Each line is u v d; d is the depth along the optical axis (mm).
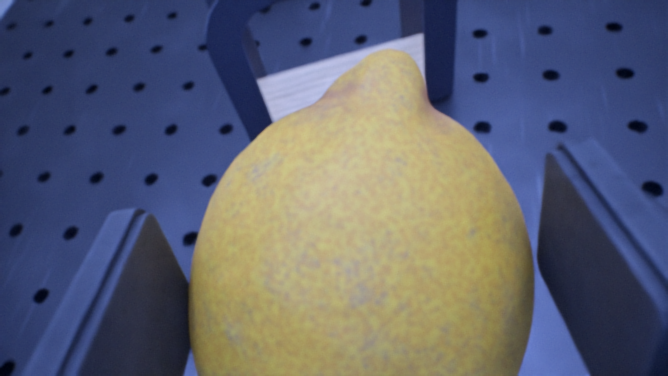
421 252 80
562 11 414
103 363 73
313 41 452
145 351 85
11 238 390
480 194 88
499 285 85
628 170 323
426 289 80
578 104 359
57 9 565
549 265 95
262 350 84
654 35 381
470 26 424
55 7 568
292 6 486
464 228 83
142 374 83
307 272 80
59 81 490
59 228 386
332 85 105
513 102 371
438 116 99
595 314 77
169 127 429
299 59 442
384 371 80
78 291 77
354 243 79
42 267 369
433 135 91
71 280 357
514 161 343
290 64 440
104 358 73
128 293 82
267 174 90
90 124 446
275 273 82
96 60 498
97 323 73
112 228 89
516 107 368
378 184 82
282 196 85
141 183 396
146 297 88
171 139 417
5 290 363
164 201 381
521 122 360
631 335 66
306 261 80
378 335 79
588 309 79
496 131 360
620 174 76
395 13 452
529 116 361
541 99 368
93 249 85
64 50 518
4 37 553
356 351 79
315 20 468
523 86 378
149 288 90
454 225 82
